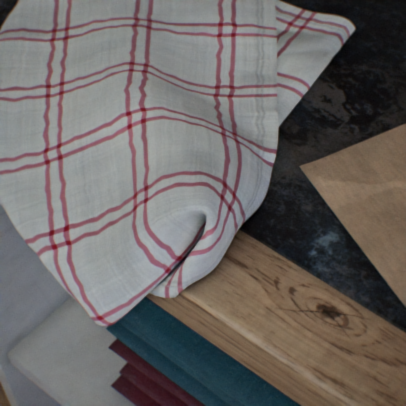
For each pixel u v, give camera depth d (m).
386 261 0.451
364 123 0.511
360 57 0.545
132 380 0.851
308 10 0.575
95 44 0.544
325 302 0.444
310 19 0.564
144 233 0.440
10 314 0.901
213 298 0.449
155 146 0.465
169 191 0.441
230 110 0.514
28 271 0.891
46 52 0.551
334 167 0.490
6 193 0.490
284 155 0.500
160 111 0.480
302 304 0.444
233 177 0.458
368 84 0.530
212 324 0.452
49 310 0.948
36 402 1.011
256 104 0.519
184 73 0.533
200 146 0.462
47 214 0.478
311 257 0.457
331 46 0.545
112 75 0.516
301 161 0.497
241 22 0.560
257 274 0.456
